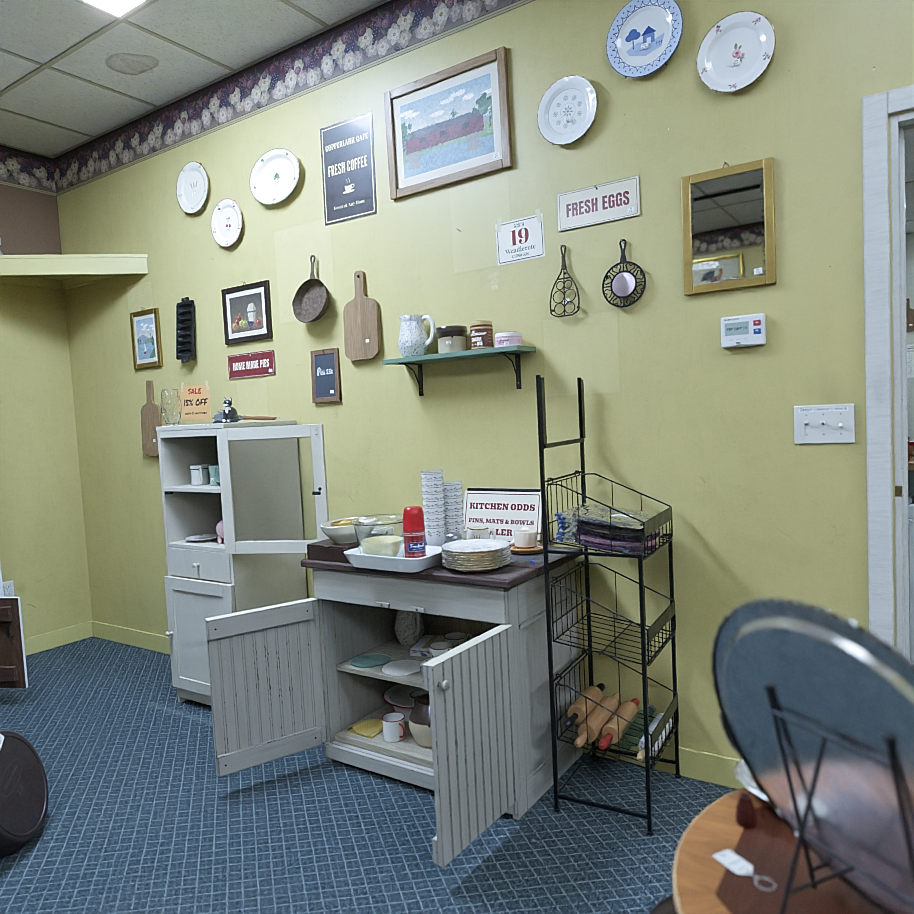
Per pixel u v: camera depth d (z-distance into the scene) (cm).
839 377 211.9
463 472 288.9
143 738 300.1
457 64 272.6
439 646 274.5
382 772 253.8
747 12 215.0
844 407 211.3
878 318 204.1
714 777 241.2
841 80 205.5
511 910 185.2
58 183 435.8
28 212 423.9
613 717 233.8
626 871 198.4
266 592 322.4
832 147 208.1
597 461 256.5
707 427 234.2
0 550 411.2
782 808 102.6
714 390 232.1
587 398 256.7
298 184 326.1
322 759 273.3
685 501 240.2
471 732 202.1
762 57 214.2
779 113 215.0
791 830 113.7
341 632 275.6
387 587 245.4
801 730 92.5
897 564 207.6
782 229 217.1
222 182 354.3
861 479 210.9
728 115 222.9
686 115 229.9
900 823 82.6
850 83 204.3
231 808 241.6
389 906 189.1
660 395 242.0
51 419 435.4
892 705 77.3
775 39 211.4
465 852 210.7
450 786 193.9
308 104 318.8
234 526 301.5
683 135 230.9
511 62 262.4
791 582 223.9
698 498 237.7
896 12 197.0
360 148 304.2
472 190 275.9
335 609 272.9
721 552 235.0
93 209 417.7
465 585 227.3
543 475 222.5
